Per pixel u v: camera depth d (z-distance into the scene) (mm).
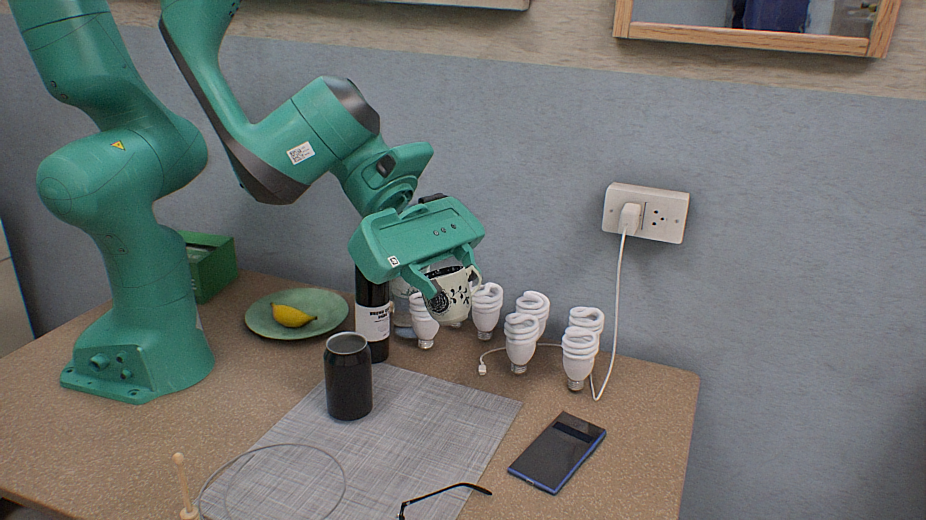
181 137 977
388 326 1115
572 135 1074
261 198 835
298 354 1145
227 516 827
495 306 1144
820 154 954
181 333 1035
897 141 913
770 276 1045
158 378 1026
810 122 943
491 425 991
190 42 795
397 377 1091
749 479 1196
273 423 986
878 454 1091
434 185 1201
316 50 1184
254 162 807
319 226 1332
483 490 864
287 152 809
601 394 1068
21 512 1777
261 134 814
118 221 900
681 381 1104
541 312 1112
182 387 1049
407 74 1138
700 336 1126
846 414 1085
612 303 1162
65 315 1751
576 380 1052
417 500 820
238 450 934
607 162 1070
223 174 1371
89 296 1684
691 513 1269
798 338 1066
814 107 934
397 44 1124
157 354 1016
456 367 1123
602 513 849
